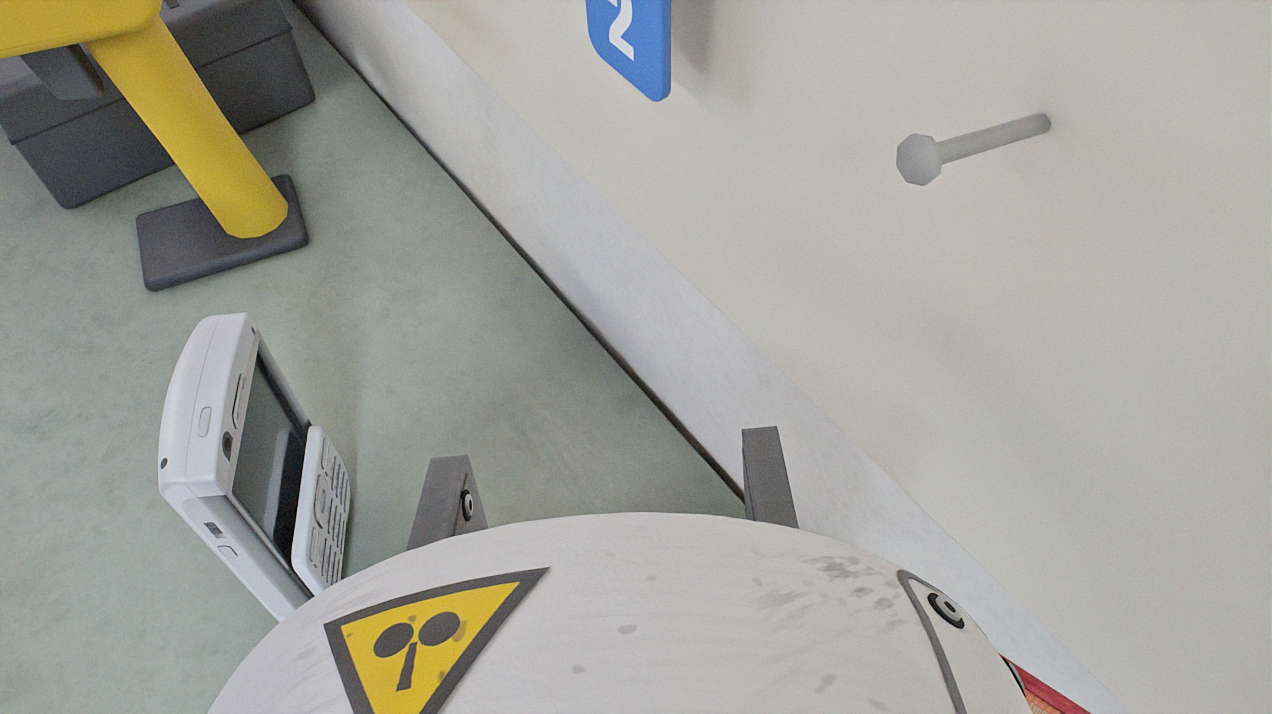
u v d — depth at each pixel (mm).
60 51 382
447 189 508
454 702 61
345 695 65
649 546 72
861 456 298
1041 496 210
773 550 74
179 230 483
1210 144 135
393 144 531
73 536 393
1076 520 204
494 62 351
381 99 575
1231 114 130
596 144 312
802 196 228
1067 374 183
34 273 480
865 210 210
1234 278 143
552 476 403
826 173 215
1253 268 139
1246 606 175
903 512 294
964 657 71
